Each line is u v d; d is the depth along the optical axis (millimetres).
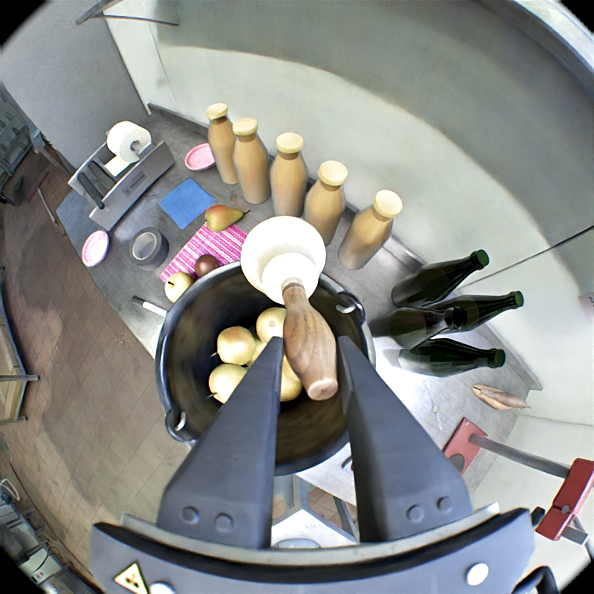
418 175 379
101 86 458
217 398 375
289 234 197
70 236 587
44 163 1729
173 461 1213
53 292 1385
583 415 362
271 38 260
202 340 392
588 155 100
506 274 389
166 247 579
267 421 68
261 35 259
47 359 1252
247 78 386
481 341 590
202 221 618
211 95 496
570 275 244
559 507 111
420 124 285
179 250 596
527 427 685
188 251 594
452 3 76
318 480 489
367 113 330
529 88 111
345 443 279
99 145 675
